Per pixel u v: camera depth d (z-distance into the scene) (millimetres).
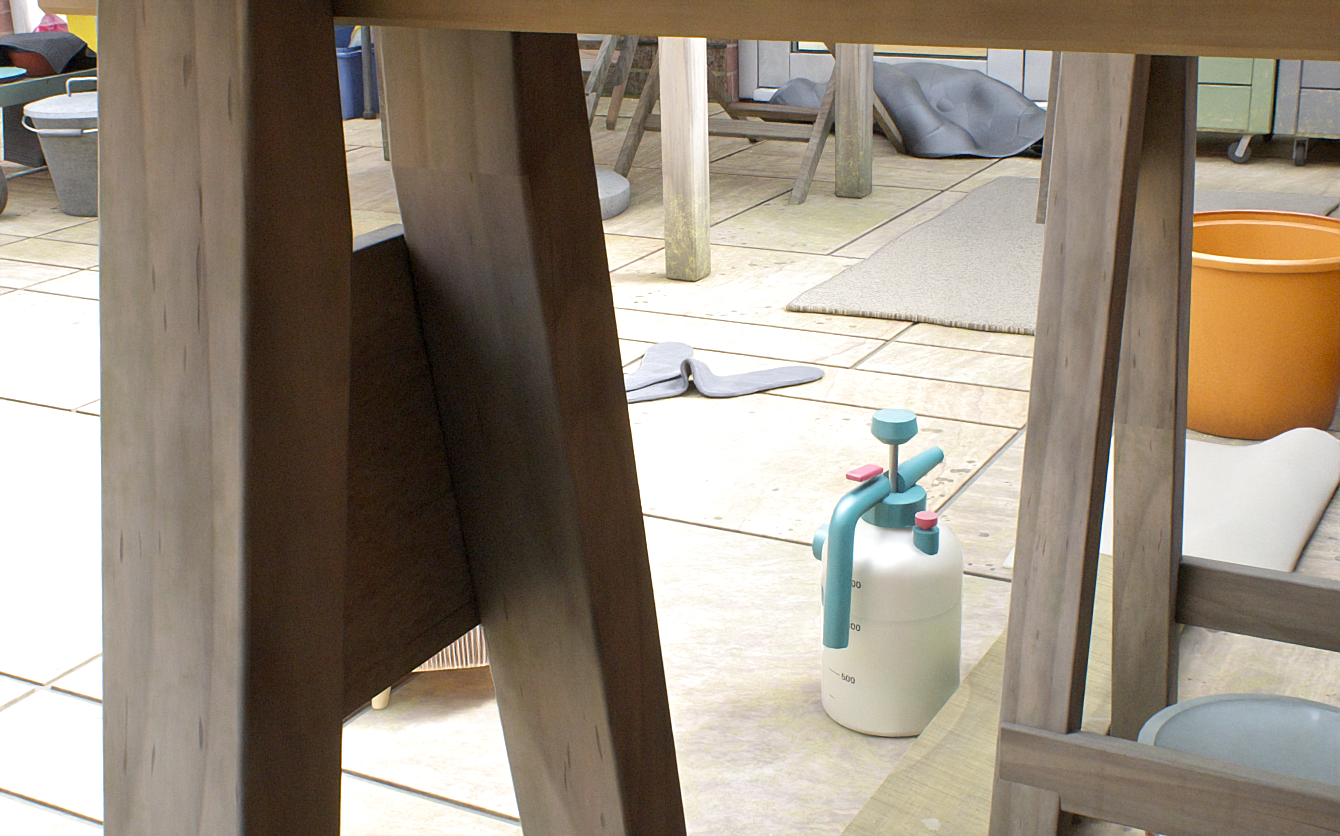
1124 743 1047
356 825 1373
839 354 2528
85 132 3469
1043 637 1057
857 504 1404
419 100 459
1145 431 1229
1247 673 1570
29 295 2983
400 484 497
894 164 3870
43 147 3547
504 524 515
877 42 323
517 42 440
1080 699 1076
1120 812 1050
